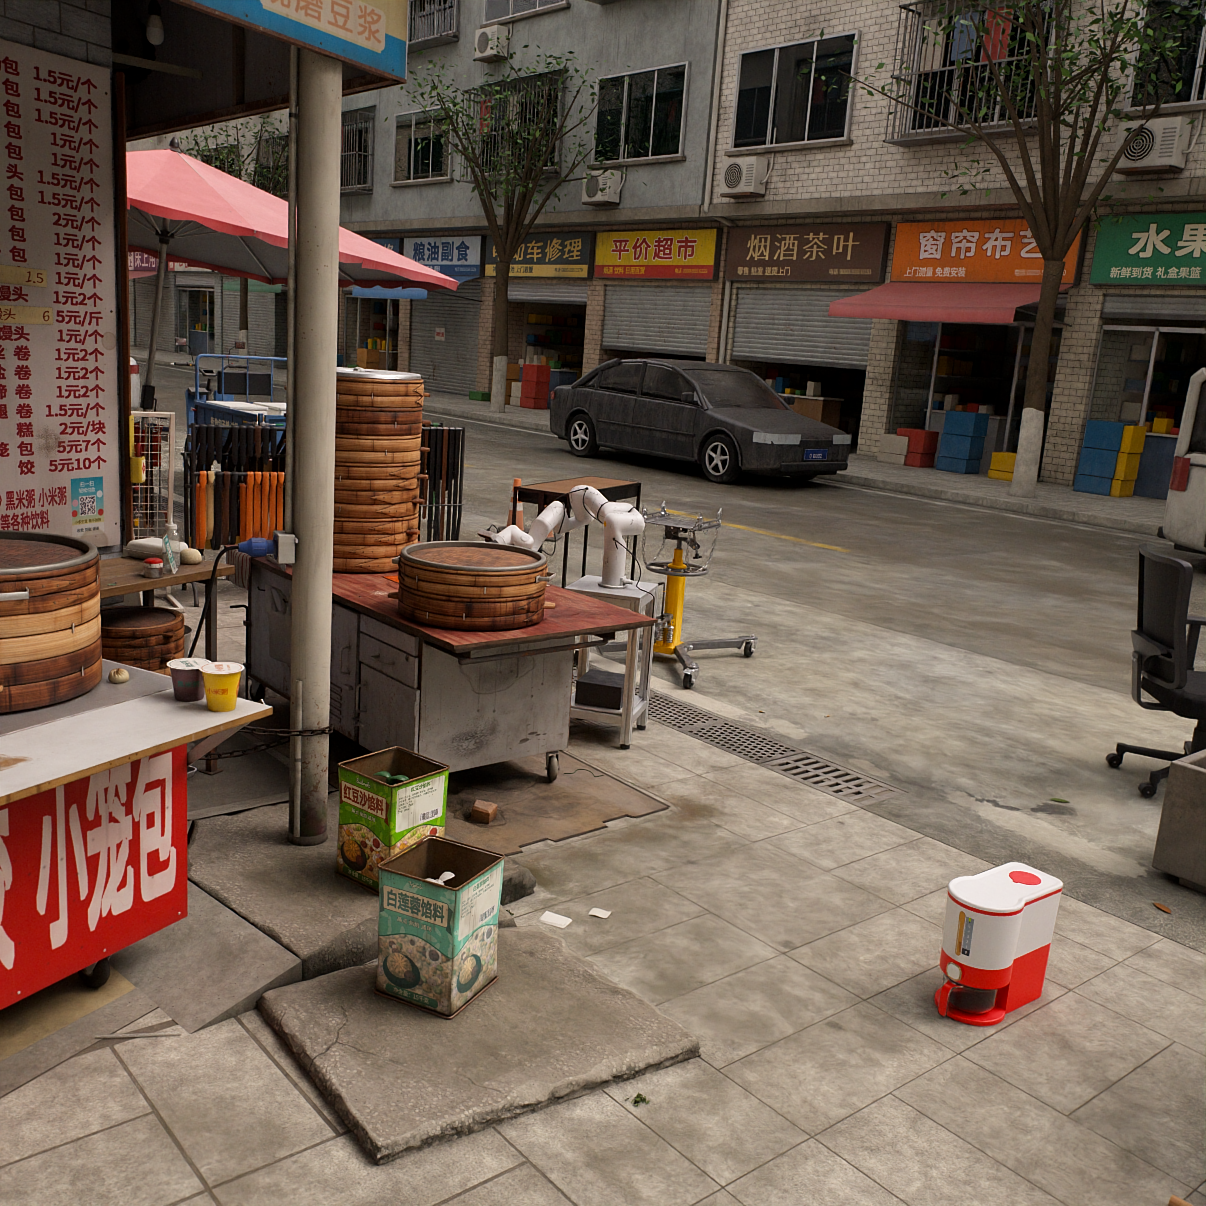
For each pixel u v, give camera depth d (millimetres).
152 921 3013
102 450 4292
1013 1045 3047
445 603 3993
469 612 3992
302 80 3213
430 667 4109
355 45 3233
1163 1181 2578
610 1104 2694
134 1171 2383
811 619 7743
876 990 3261
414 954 2912
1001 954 3080
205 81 4477
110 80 4106
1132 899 3947
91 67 4008
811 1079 2841
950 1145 2641
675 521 6410
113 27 4464
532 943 3285
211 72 4430
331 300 3351
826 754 5150
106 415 4283
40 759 2427
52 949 2754
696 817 4361
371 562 4795
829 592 8666
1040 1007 3240
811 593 8583
